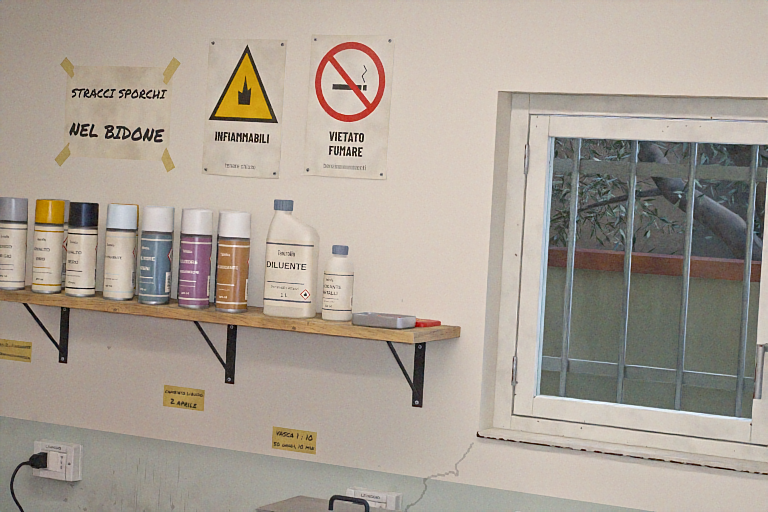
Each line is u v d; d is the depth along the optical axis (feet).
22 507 12.653
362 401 11.256
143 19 12.070
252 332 11.663
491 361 10.966
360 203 11.245
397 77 11.101
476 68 10.829
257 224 11.633
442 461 10.979
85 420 12.361
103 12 12.238
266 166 11.583
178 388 11.959
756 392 10.053
